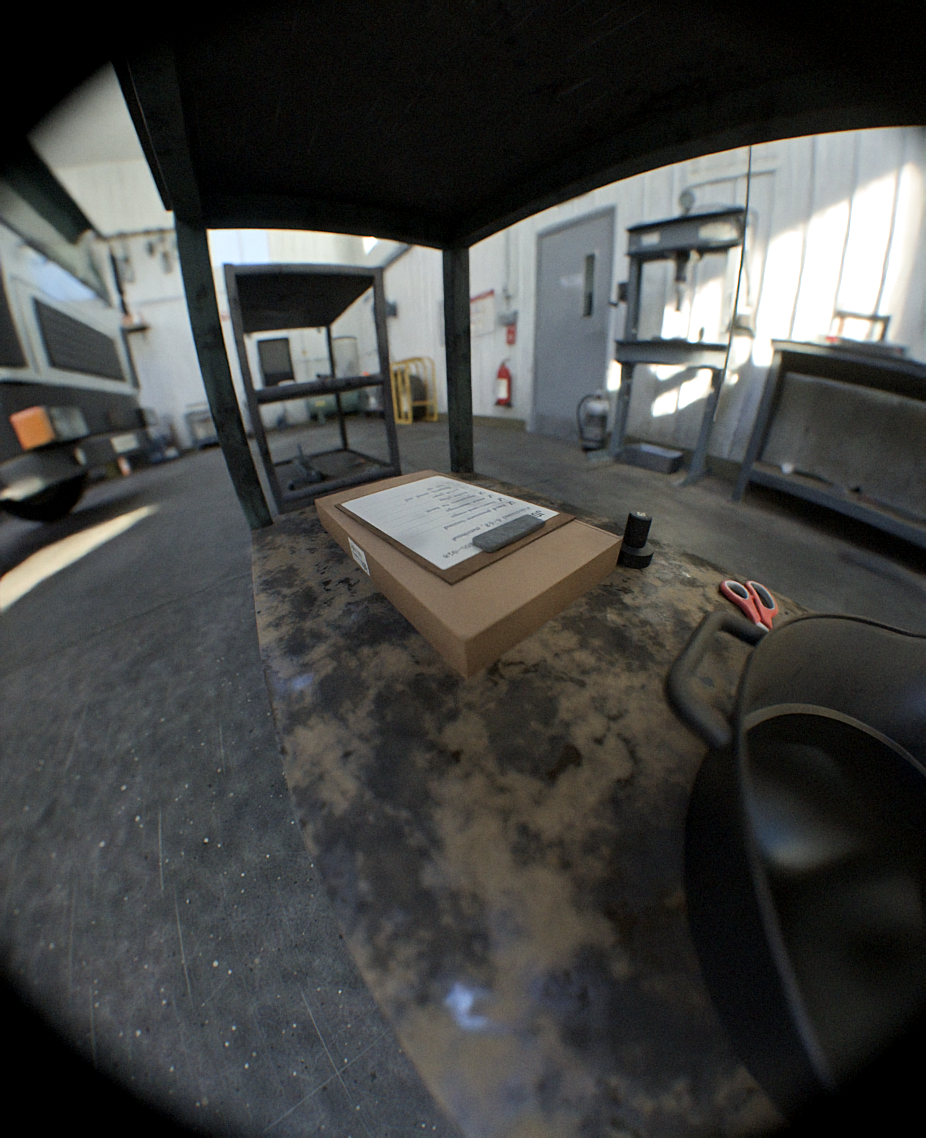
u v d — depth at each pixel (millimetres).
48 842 175
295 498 911
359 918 107
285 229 332
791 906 86
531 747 198
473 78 138
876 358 633
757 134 120
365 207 363
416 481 560
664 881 118
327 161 238
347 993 162
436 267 3236
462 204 391
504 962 94
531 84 144
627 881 122
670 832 140
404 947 98
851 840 101
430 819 157
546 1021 70
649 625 300
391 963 91
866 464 1118
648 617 311
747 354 1431
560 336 2466
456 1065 55
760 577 785
